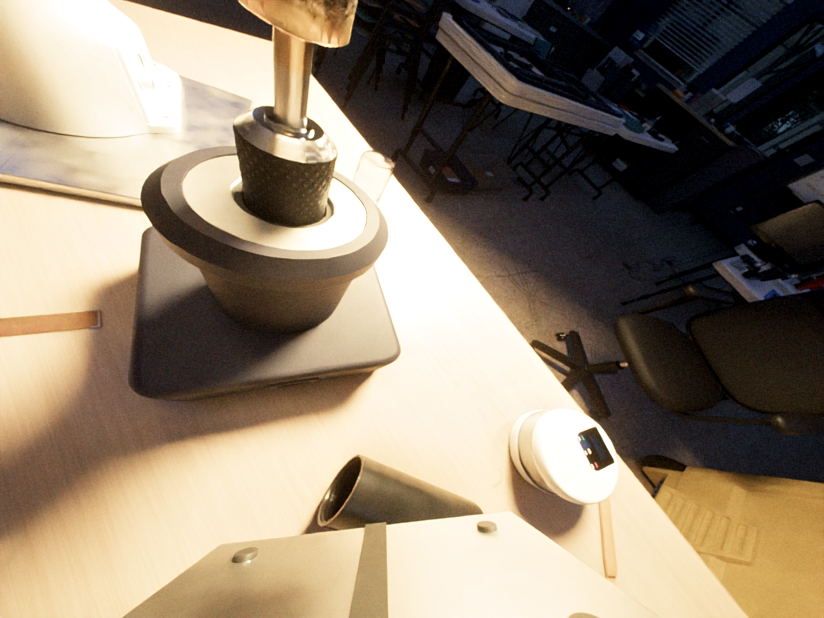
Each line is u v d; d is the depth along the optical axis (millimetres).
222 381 173
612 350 1743
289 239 110
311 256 109
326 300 163
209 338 181
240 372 179
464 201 1927
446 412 285
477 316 373
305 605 52
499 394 323
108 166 258
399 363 292
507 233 1943
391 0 1450
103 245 236
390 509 178
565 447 267
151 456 185
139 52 285
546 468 250
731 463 1651
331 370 204
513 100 1137
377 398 264
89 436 178
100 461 175
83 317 207
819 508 835
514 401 327
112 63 237
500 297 1563
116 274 229
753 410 975
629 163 3817
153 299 180
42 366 185
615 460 284
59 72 223
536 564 60
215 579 63
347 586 57
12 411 170
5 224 216
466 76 2589
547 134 3585
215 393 185
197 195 103
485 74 1124
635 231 3061
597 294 2021
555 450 261
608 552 276
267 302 143
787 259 1949
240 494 193
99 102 251
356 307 238
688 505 974
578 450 272
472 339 349
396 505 181
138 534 166
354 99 2025
